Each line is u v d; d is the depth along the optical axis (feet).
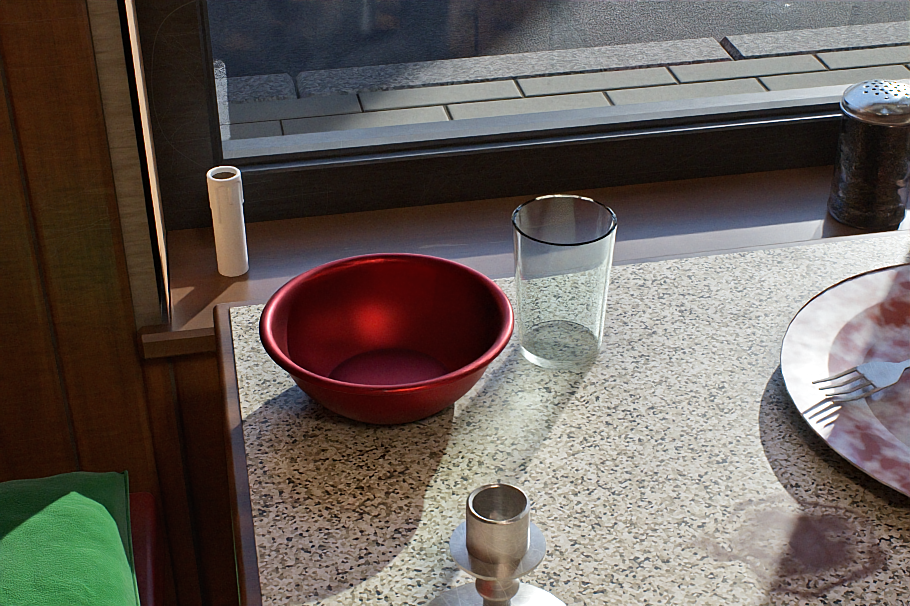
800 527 2.722
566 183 4.829
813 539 2.691
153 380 4.289
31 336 4.133
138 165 3.943
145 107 4.158
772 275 3.493
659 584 2.596
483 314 3.140
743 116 4.885
